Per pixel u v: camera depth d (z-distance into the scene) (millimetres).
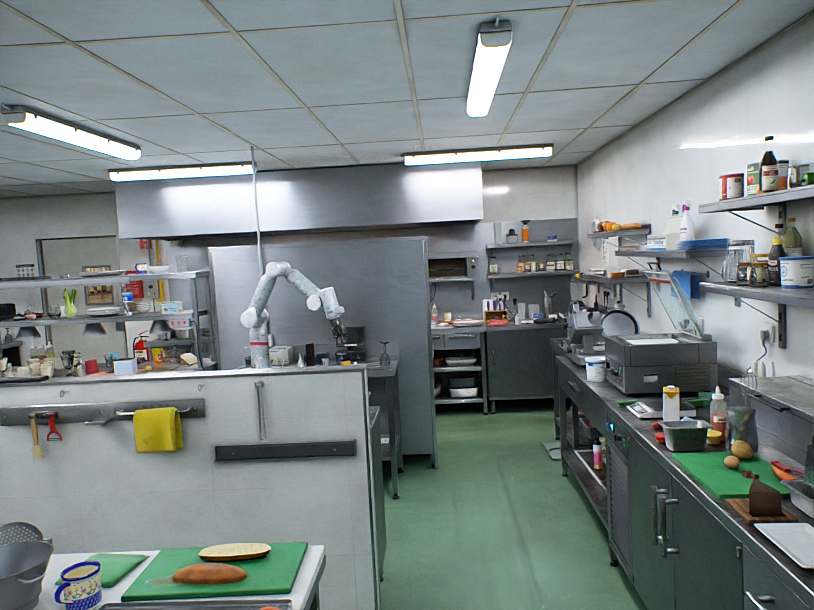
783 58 2758
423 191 5987
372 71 2969
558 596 3072
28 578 1466
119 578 1619
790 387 2528
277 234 7105
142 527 2830
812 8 2488
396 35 2499
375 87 3254
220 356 4949
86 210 7202
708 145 3533
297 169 6093
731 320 3348
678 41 2786
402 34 2480
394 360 4656
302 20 2293
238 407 2756
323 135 4462
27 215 7244
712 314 3578
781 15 2542
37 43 2411
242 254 4867
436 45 2645
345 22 2333
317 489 2770
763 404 2463
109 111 3492
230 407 2758
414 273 4807
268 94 3287
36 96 3135
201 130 4095
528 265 6772
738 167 3196
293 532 2793
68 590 1468
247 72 2888
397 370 4817
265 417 2754
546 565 3370
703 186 3620
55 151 4593
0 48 2442
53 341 7419
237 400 2754
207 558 1642
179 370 4725
